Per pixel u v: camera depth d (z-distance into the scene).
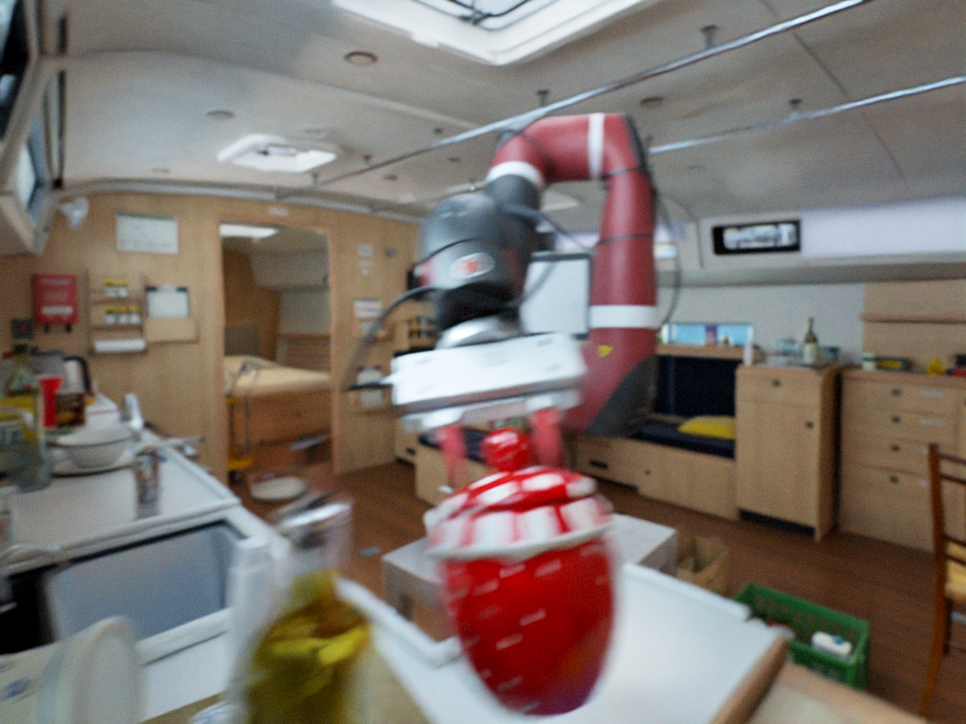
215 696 0.490
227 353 6.442
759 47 1.465
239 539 0.879
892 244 2.859
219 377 3.417
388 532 2.979
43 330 2.808
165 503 0.992
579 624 0.283
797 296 3.596
